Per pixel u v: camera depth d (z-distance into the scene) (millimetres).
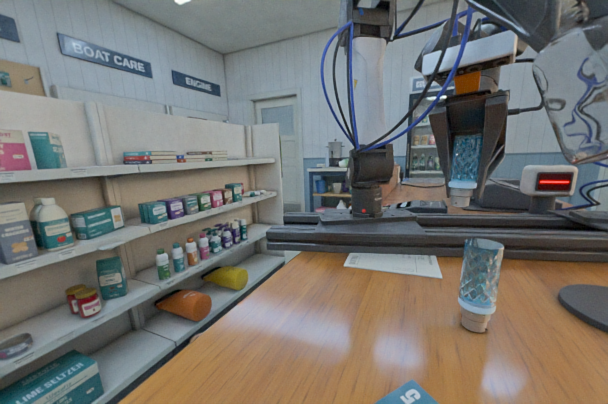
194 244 1496
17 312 1024
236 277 1769
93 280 1260
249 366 224
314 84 3890
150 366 1216
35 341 916
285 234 481
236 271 1803
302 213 625
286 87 4085
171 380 212
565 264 399
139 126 1419
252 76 4291
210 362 229
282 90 4112
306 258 452
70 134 1144
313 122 4025
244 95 4432
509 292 326
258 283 2079
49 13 2388
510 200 744
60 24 2463
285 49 3959
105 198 1275
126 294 1211
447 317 281
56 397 908
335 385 203
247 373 217
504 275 371
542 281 351
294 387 202
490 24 361
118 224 1193
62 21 2475
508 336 250
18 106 993
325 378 210
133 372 1151
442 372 212
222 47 4153
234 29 3577
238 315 296
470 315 253
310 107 3993
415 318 281
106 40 2822
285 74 4046
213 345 250
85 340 1244
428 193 1103
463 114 324
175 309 1485
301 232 476
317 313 295
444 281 359
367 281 365
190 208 1451
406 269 394
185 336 1394
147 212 1258
